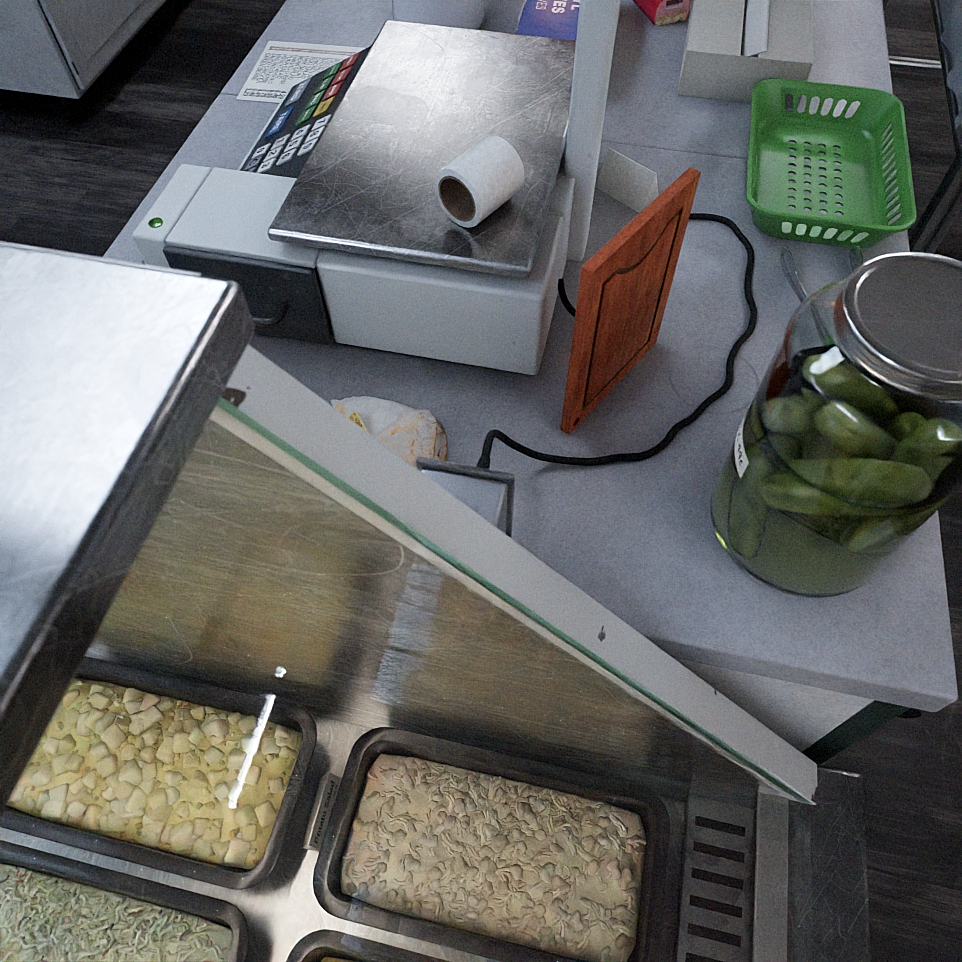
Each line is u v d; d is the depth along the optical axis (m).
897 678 0.605
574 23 1.009
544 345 0.760
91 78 2.470
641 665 0.574
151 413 0.313
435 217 0.687
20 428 0.309
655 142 0.984
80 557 0.279
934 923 1.290
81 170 2.421
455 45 0.842
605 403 0.756
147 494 0.311
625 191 0.911
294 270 0.694
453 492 0.523
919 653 0.615
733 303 0.828
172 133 2.522
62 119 2.571
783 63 0.978
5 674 0.255
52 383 0.322
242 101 1.044
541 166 0.725
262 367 0.398
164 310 0.344
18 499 0.291
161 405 0.316
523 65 0.819
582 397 0.705
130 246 0.888
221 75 2.705
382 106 0.781
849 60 1.082
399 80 0.806
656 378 0.772
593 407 0.748
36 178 2.401
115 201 2.336
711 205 0.916
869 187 0.928
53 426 0.309
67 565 0.276
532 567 0.512
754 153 0.910
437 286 0.681
